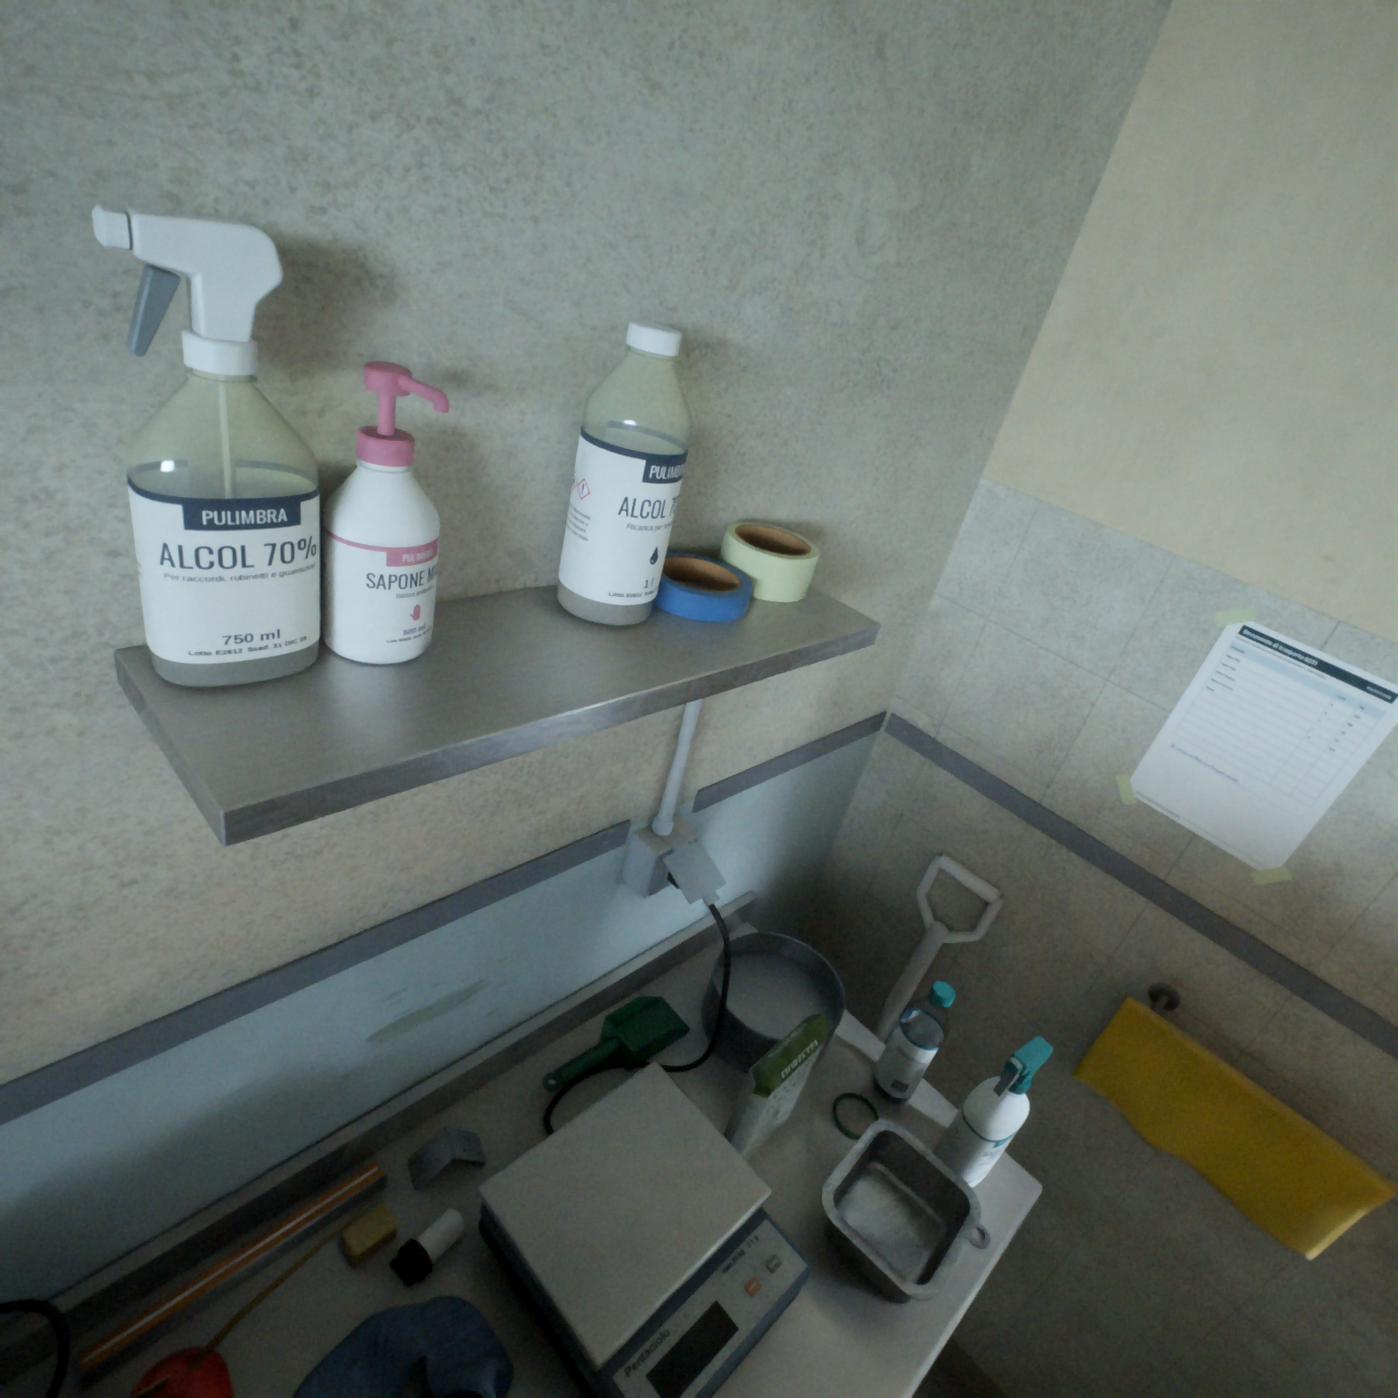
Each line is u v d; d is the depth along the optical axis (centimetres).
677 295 67.9
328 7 42.7
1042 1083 141.1
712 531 86.6
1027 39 82.1
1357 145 88.5
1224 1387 130.3
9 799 51.4
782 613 80.9
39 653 48.5
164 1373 67.6
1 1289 70.9
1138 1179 132.7
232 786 43.3
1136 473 110.4
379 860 76.7
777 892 153.5
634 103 56.9
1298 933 109.2
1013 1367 159.2
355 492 51.3
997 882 138.6
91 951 60.7
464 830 83.0
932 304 93.7
